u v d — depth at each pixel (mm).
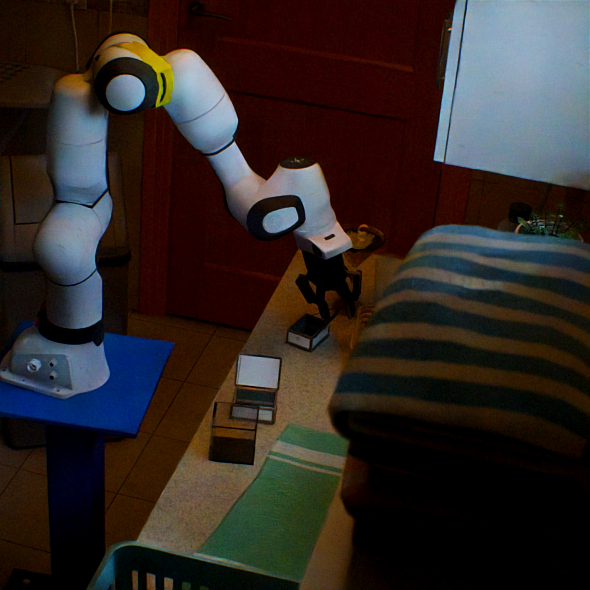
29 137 4200
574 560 924
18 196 3390
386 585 929
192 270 4294
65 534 2749
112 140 4129
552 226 2034
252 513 2139
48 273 2393
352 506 933
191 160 4098
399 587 929
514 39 2037
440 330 948
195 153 4083
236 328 4371
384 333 956
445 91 2111
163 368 2638
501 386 889
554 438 855
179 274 4314
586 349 954
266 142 4012
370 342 949
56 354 2496
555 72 2046
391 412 874
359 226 2708
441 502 917
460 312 970
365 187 4001
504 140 2124
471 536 923
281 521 2129
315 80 3864
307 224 2466
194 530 2096
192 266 4286
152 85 2203
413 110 3831
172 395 3998
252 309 4308
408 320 963
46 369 2522
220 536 2081
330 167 3998
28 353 2518
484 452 868
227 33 3869
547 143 2107
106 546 3364
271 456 2280
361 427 889
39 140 4196
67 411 2477
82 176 2316
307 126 3951
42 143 4199
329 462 2281
